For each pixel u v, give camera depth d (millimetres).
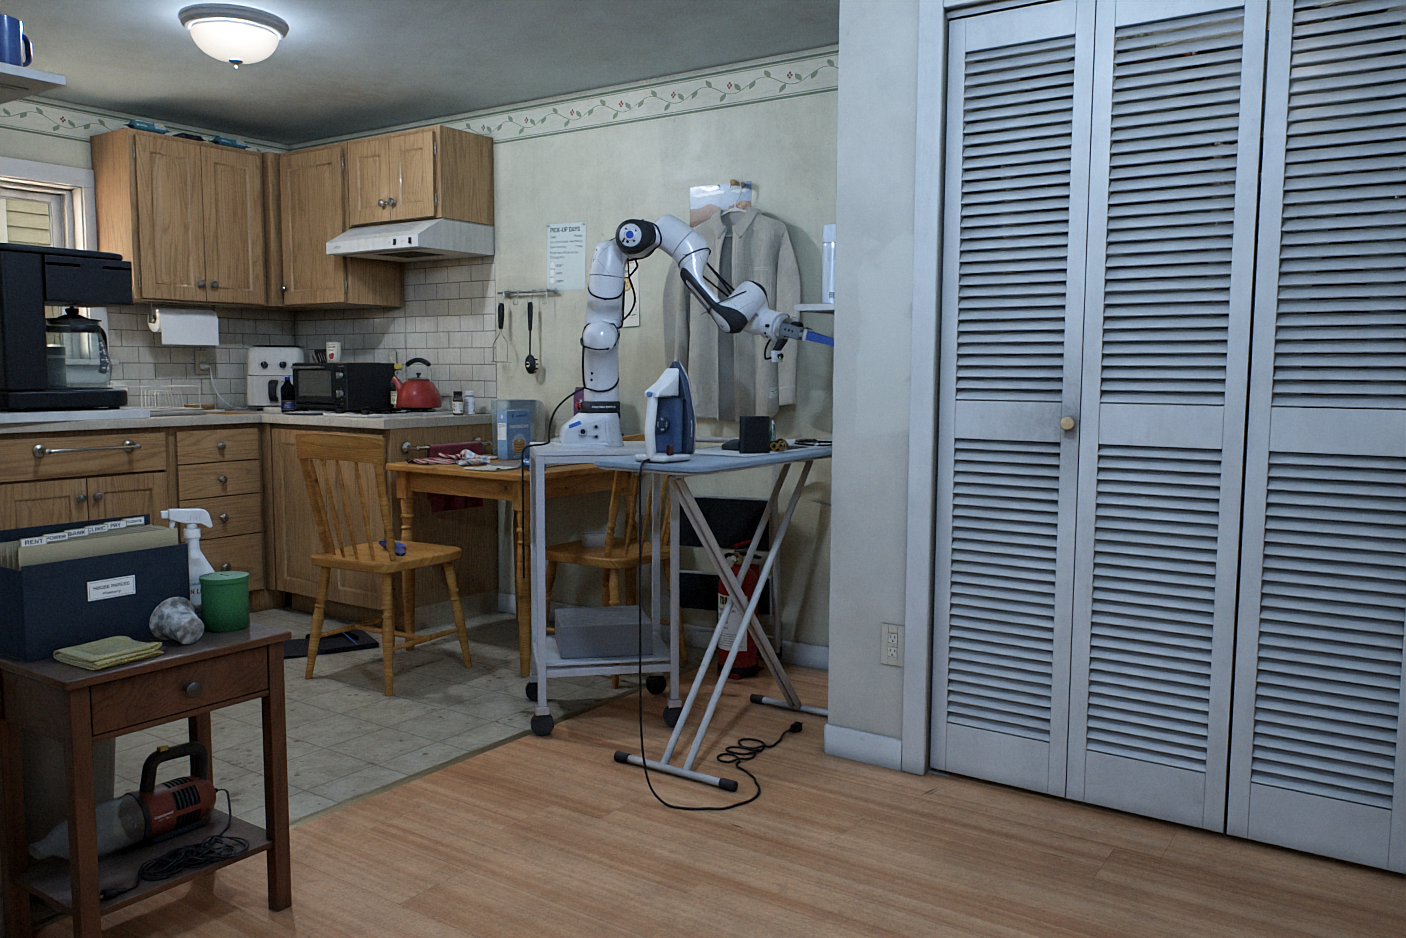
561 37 3748
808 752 3155
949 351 2877
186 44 3849
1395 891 2327
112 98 4632
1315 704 2468
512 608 4919
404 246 4514
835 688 3125
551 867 2422
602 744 3214
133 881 2031
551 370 4691
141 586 2116
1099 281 2647
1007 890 2324
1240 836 2561
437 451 4505
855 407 3021
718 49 3881
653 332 4364
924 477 2904
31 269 2135
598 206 4475
